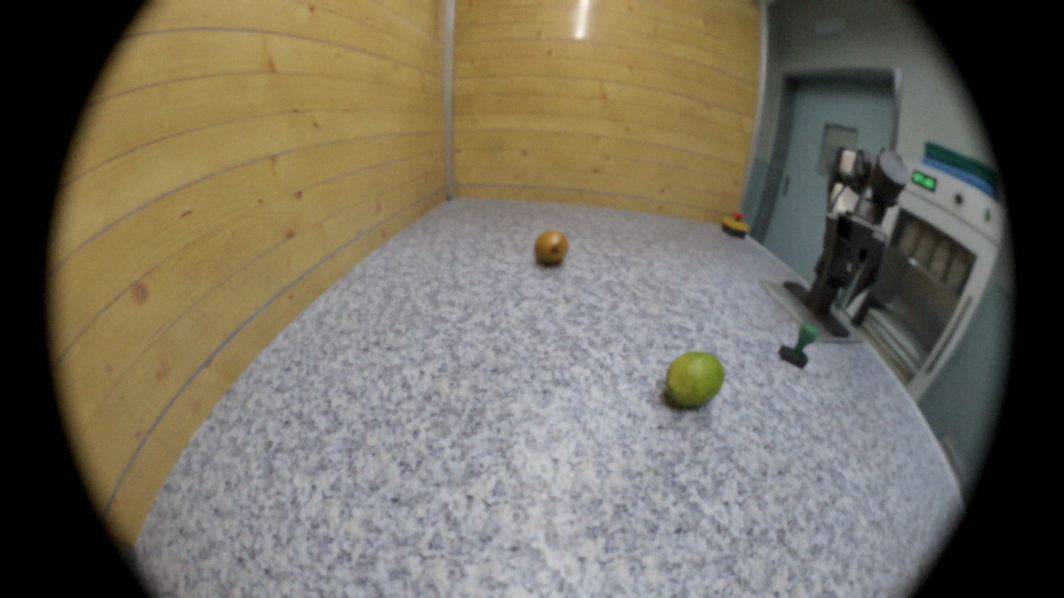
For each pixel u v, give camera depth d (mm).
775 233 1980
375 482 173
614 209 903
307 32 207
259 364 252
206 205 164
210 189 165
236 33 103
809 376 264
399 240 602
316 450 184
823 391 237
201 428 151
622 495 178
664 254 588
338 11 237
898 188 131
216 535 75
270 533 106
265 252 271
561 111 760
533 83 717
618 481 189
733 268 555
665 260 559
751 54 520
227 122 158
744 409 237
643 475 191
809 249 1551
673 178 828
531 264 509
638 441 220
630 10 535
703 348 325
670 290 450
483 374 286
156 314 111
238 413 187
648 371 293
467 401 255
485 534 152
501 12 582
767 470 172
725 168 772
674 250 615
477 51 665
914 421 129
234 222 211
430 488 178
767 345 325
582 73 683
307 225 347
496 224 701
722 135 712
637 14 539
